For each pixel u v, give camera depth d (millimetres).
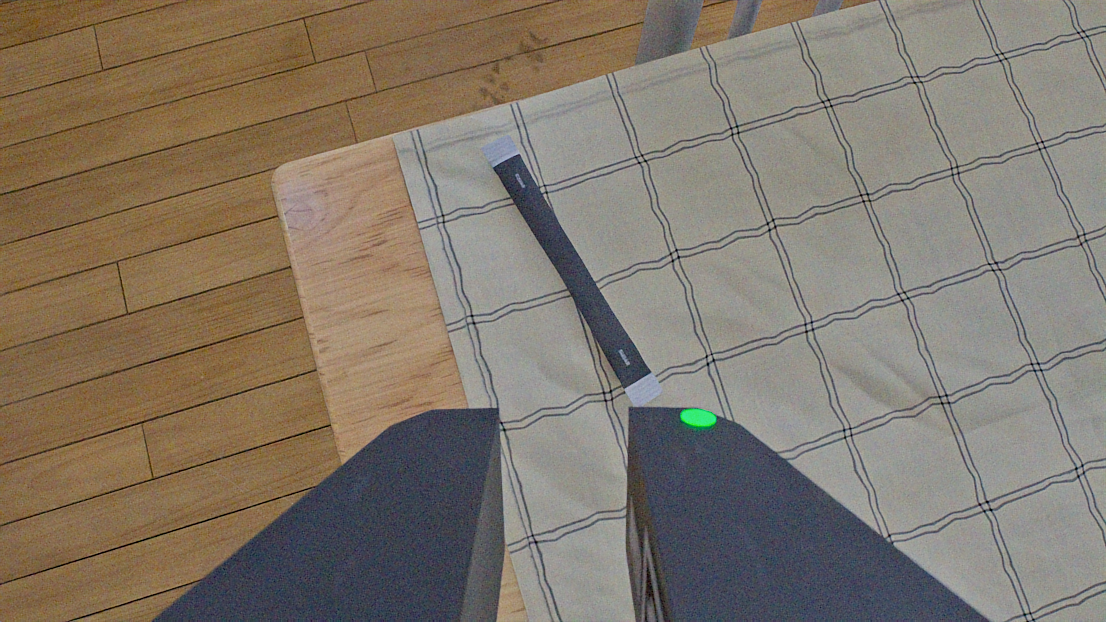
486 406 239
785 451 241
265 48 1067
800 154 262
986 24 277
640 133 261
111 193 1013
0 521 921
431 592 63
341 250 248
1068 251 260
